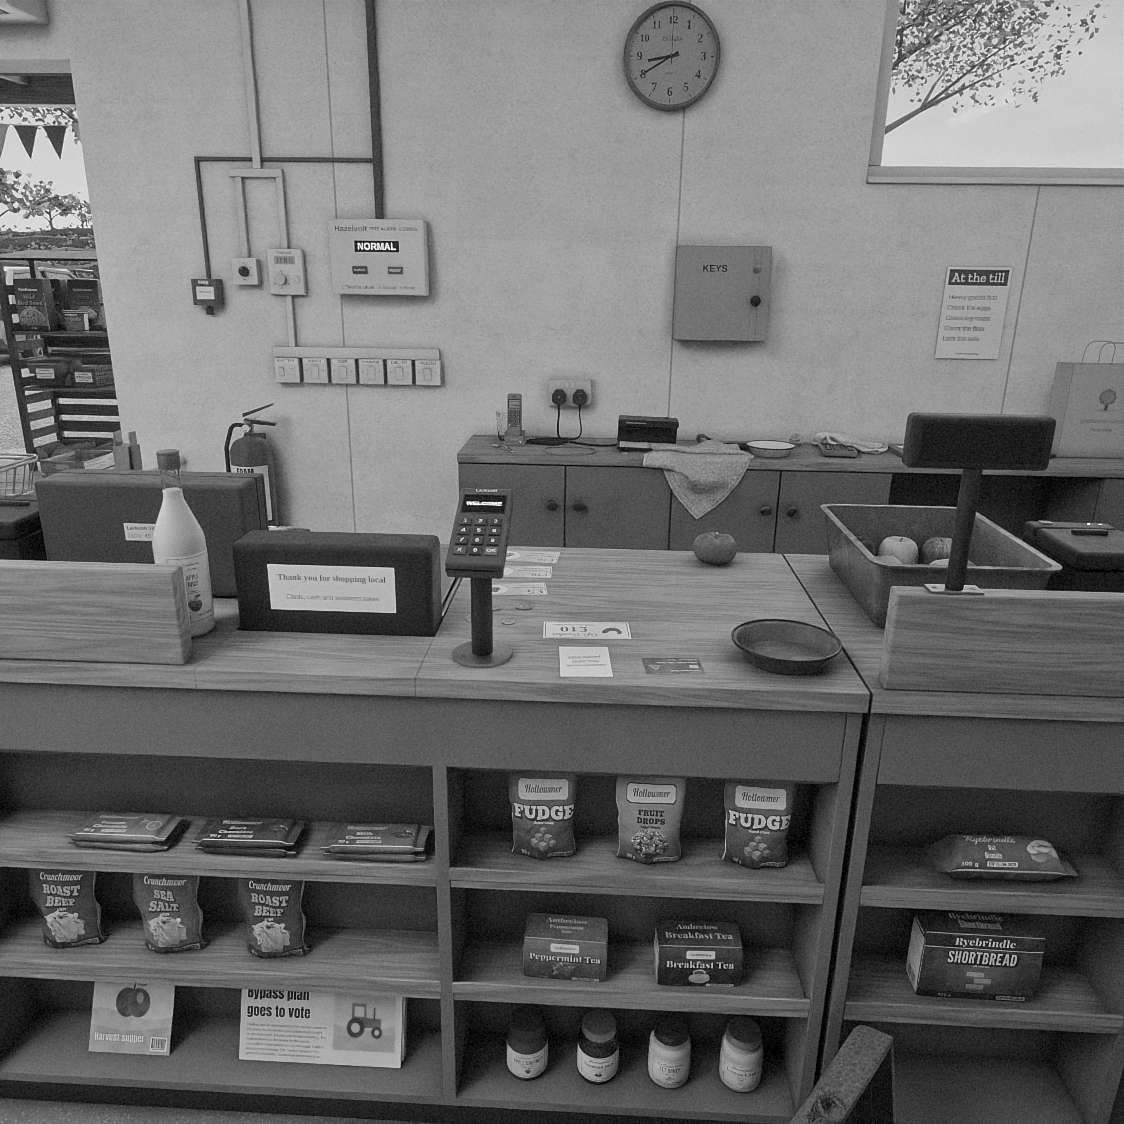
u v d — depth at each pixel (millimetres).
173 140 2906
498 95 2815
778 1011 1404
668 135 2825
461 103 2827
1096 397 2836
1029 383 3001
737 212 2884
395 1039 1546
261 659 1294
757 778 1276
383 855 1396
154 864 1377
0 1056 1553
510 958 1500
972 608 1181
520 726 1270
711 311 2894
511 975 1464
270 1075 1529
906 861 1418
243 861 1367
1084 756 1239
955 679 1213
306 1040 1553
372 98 2814
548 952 1441
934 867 1404
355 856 1396
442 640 1370
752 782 1366
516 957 1503
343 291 2957
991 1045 1574
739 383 3051
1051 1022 1381
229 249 3002
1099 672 1199
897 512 1736
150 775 1492
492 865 1394
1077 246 2862
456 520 1263
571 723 1264
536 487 2845
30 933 1541
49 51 2843
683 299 2887
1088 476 2740
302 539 1380
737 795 1362
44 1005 1660
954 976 1416
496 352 3061
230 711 1287
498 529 1243
